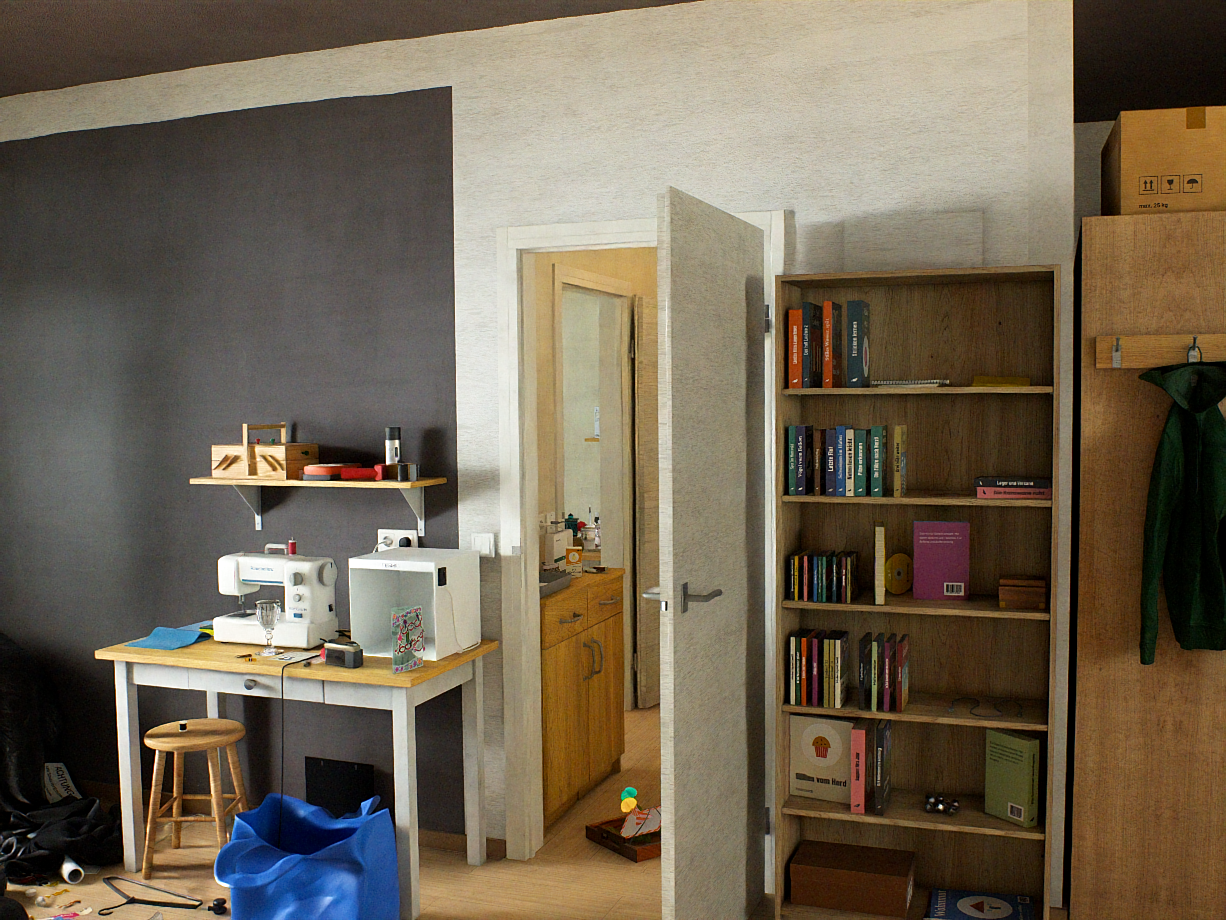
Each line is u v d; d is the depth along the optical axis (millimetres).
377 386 4034
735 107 3560
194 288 4271
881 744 3243
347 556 4114
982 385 3203
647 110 3654
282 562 3810
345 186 4033
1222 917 3240
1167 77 4444
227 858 3129
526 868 3870
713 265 3056
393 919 3350
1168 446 3120
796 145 3505
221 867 3108
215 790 3784
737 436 3275
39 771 4150
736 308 3251
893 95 3401
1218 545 3088
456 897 3643
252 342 4198
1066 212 3261
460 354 3920
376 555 3761
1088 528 3308
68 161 4441
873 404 3443
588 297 7022
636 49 3655
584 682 4436
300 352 4131
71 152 4434
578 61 3721
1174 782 3266
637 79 3659
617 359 5728
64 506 4541
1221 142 3208
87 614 4533
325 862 3309
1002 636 3357
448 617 3678
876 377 3436
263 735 4281
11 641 4438
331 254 4067
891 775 3486
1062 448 3301
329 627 3850
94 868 3853
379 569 3856
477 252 3878
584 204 3742
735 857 3319
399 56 3935
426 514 3998
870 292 3427
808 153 3494
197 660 3632
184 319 4294
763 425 3524
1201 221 3163
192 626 4149
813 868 3341
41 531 4589
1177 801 3266
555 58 3747
